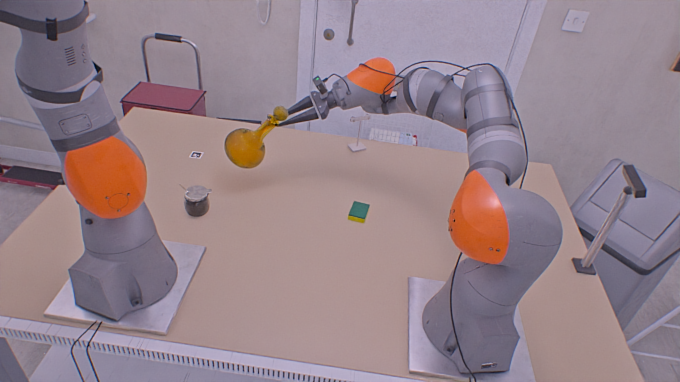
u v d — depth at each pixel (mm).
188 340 1203
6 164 2849
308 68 2287
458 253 1540
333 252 1492
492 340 1105
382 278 1426
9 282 1291
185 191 1530
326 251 1492
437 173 1885
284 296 1339
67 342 1198
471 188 1060
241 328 1245
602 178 1855
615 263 1792
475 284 1130
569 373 1229
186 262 1384
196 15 2218
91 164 967
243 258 1437
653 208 1732
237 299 1316
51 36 816
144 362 1680
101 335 1195
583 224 1852
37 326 1198
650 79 2128
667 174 2399
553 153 2409
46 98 894
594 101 2221
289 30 2204
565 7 1996
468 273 1154
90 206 1018
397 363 1206
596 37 2051
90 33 2339
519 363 1221
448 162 1954
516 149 1137
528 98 2253
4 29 2386
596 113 2255
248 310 1291
